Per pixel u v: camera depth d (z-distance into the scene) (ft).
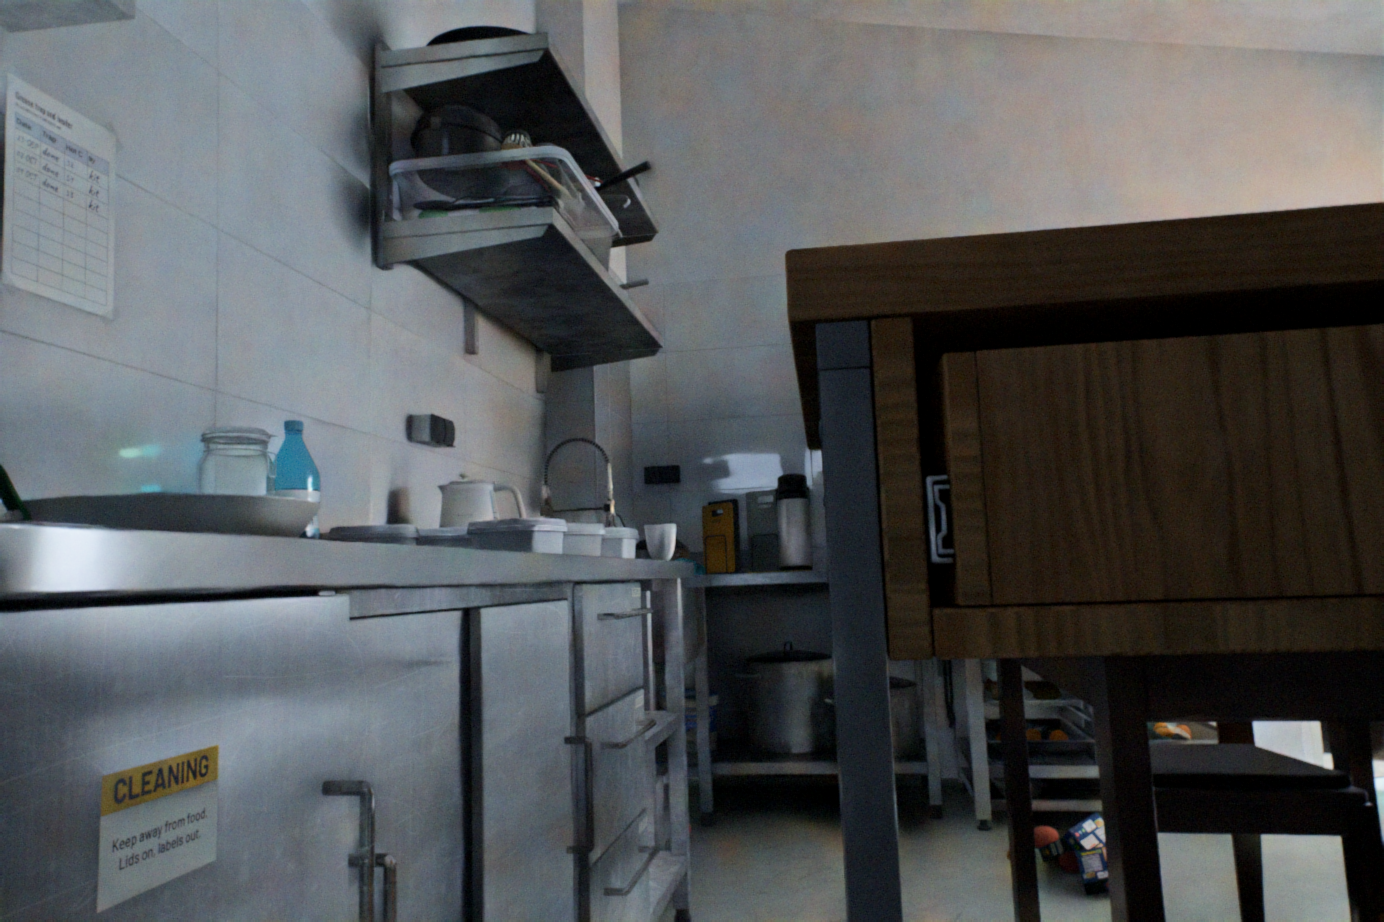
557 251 8.790
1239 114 13.901
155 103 5.865
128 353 5.525
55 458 4.994
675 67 15.240
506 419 11.389
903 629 1.493
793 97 14.907
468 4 10.986
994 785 11.905
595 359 12.681
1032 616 1.469
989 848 10.460
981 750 11.246
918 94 14.620
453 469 9.822
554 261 9.059
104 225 5.386
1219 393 1.464
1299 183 13.691
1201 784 6.173
